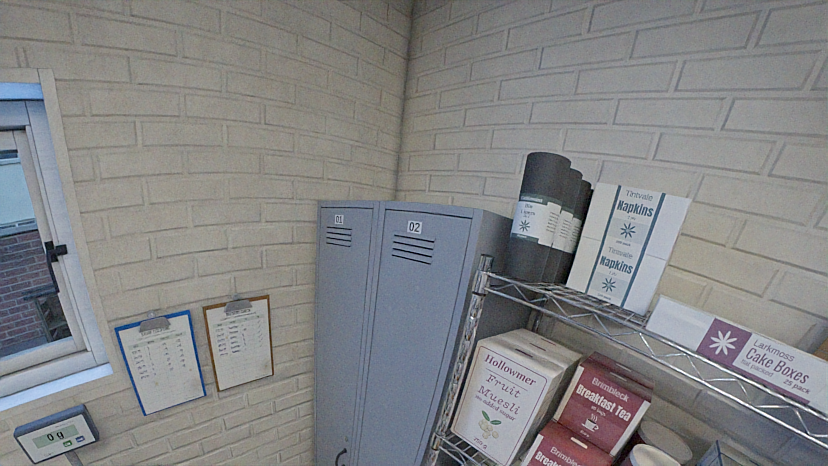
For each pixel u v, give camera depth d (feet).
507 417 1.893
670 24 0.882
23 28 0.851
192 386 3.129
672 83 1.039
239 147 2.135
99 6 0.987
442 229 1.745
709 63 0.855
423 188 3.040
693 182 1.217
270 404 4.051
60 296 2.154
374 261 2.340
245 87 1.828
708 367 1.537
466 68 1.987
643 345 1.910
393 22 1.993
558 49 1.401
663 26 0.910
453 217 1.648
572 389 1.677
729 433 1.500
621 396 1.428
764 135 0.828
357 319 2.780
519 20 1.458
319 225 2.718
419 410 2.531
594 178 1.718
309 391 4.370
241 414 3.833
